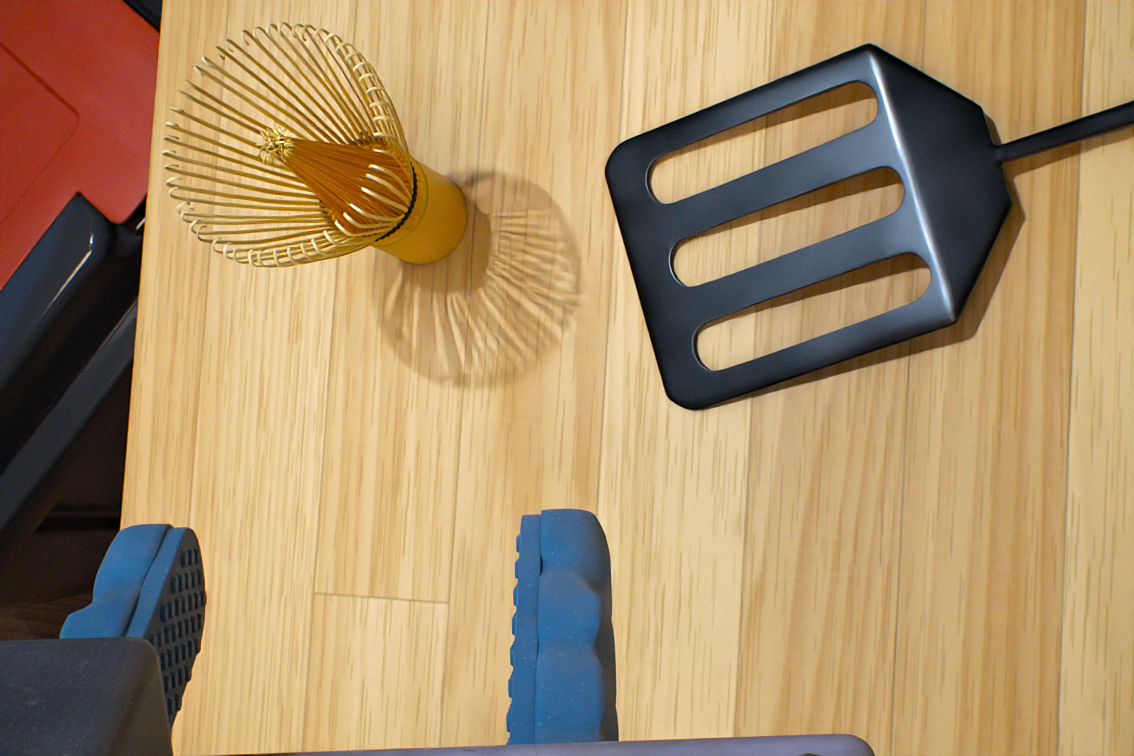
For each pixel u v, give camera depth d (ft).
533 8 1.878
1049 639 1.674
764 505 1.760
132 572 0.971
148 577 0.964
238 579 1.910
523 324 1.848
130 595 0.945
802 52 1.793
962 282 1.681
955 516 1.708
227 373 1.937
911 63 1.761
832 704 1.724
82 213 3.335
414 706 1.842
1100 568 1.667
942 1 1.758
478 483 1.845
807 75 1.750
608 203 1.835
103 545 4.135
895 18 1.770
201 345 1.949
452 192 1.844
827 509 1.743
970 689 1.689
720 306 1.776
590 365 1.824
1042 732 1.668
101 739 0.652
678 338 1.792
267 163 1.564
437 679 1.838
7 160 3.413
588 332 1.828
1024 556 1.687
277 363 1.922
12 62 3.439
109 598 0.943
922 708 1.700
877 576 1.723
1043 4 1.731
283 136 1.558
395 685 1.850
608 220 1.833
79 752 0.644
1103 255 1.693
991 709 1.682
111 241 3.351
